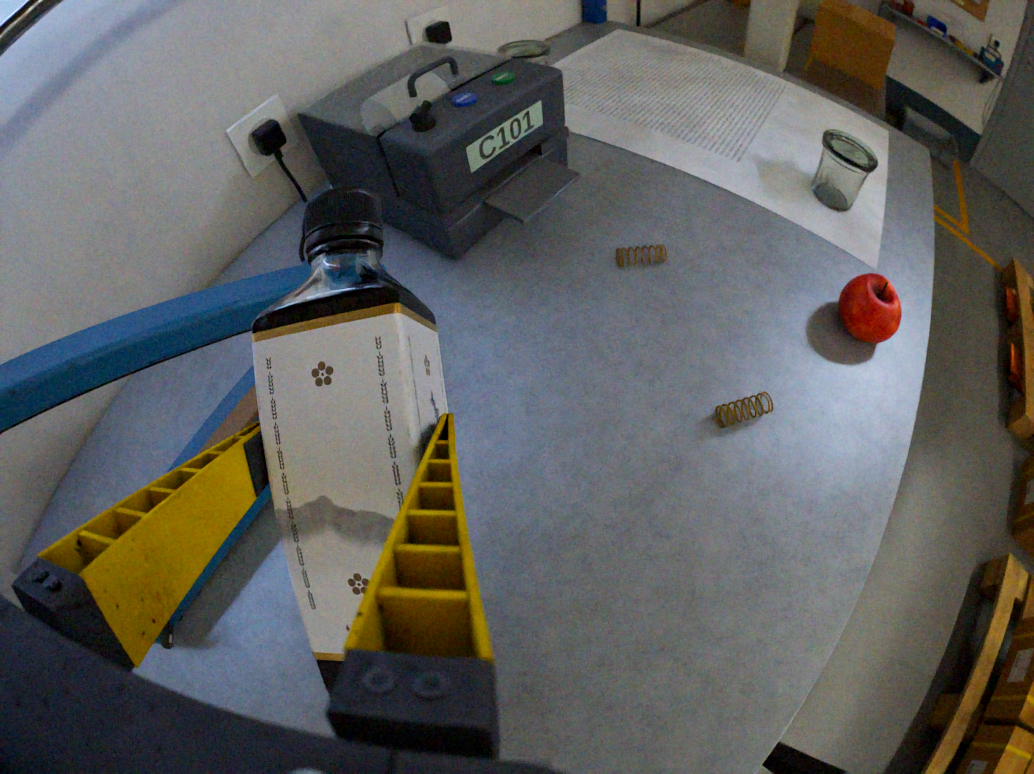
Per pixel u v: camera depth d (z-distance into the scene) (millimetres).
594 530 351
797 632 289
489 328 448
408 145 370
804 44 899
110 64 261
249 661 316
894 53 1644
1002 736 399
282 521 144
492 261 489
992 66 1031
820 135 575
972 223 1511
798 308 426
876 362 387
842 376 385
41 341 345
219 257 541
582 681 297
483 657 59
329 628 143
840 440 357
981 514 930
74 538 72
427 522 100
